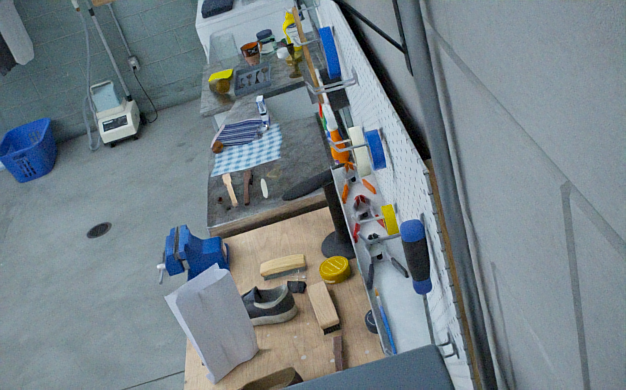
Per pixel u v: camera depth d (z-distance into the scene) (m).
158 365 3.198
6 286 4.182
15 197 5.250
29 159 5.330
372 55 1.168
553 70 0.335
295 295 1.902
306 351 1.710
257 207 2.269
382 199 1.638
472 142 0.572
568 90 0.324
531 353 0.593
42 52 5.574
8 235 4.747
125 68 5.710
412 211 1.000
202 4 4.379
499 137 0.478
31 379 3.373
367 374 0.716
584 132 0.320
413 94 0.827
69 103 5.797
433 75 0.614
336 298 1.844
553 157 0.375
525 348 0.612
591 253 0.360
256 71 3.379
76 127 5.902
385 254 1.458
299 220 2.210
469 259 0.709
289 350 1.729
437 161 0.651
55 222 4.712
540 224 0.441
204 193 4.459
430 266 0.978
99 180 5.079
